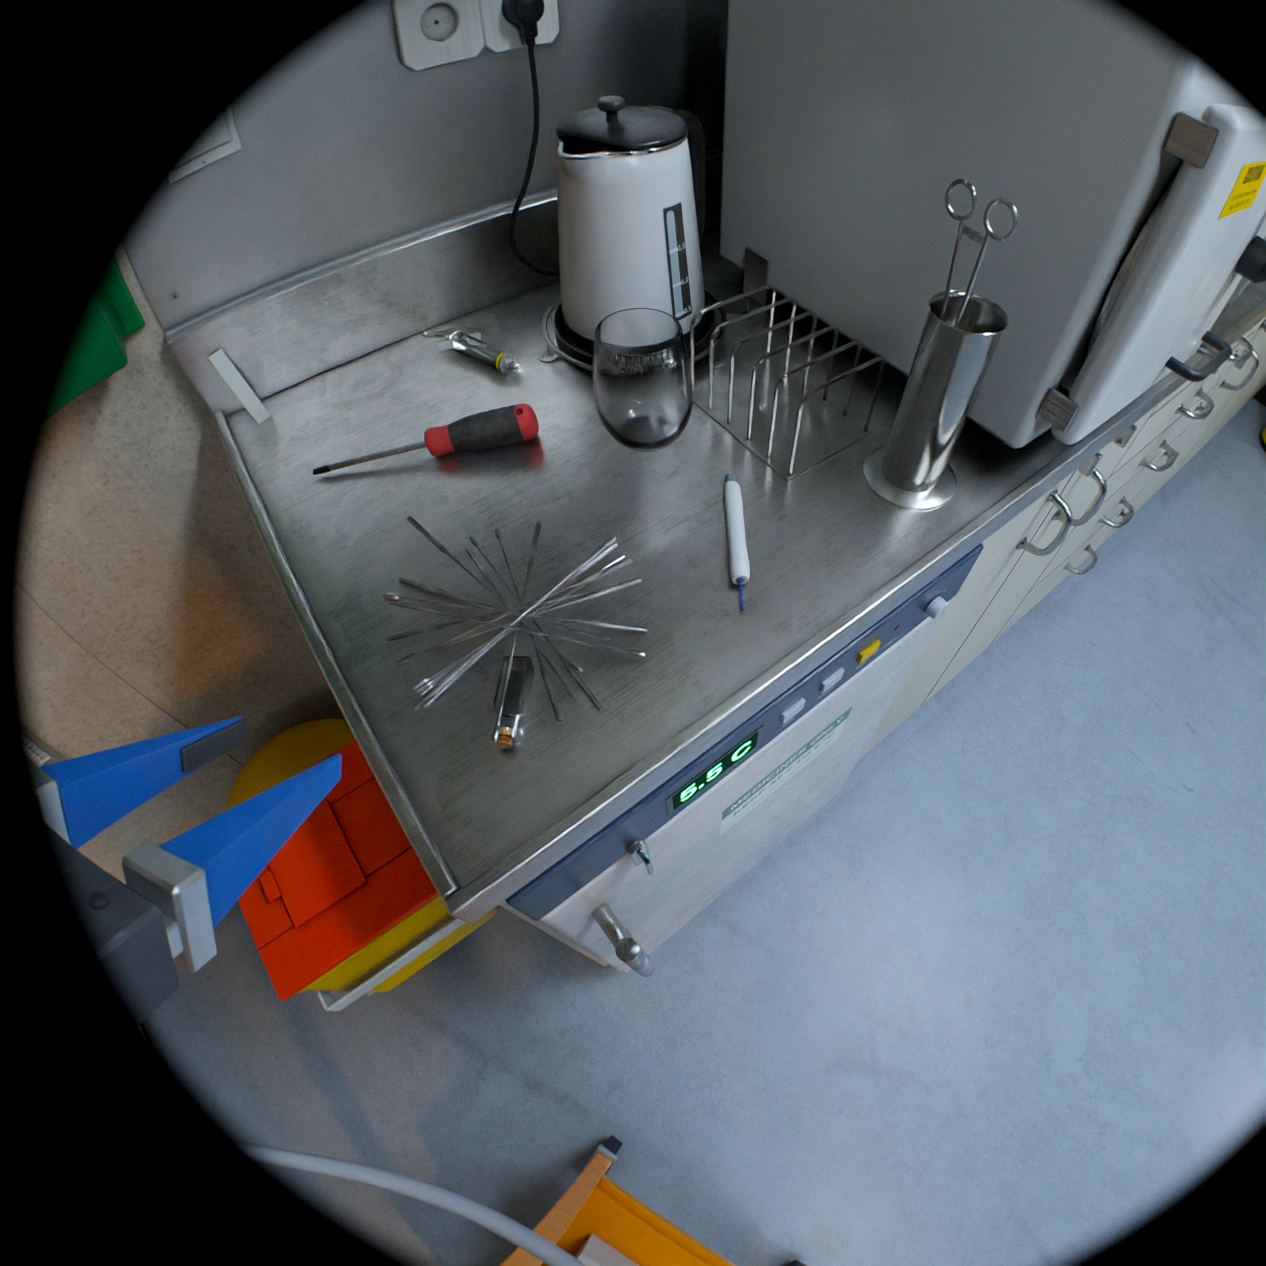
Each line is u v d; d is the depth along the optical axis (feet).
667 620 1.611
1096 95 1.204
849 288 2.087
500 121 1.977
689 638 1.585
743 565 1.655
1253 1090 3.338
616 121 1.673
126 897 0.443
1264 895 4.084
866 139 1.715
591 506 1.815
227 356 1.854
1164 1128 3.260
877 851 4.196
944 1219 3.026
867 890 4.052
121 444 1.828
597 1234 2.435
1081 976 3.787
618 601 1.636
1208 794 4.513
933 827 4.305
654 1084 3.379
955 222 1.661
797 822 3.779
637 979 3.689
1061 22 1.149
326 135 1.659
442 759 1.375
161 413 1.870
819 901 4.001
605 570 1.531
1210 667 5.163
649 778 1.367
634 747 1.417
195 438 2.010
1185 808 4.446
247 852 0.598
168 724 2.668
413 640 1.538
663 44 2.118
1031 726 4.773
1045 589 4.815
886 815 4.336
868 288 2.025
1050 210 1.444
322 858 1.567
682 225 1.870
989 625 4.025
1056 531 3.316
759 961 3.785
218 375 1.871
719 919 3.910
